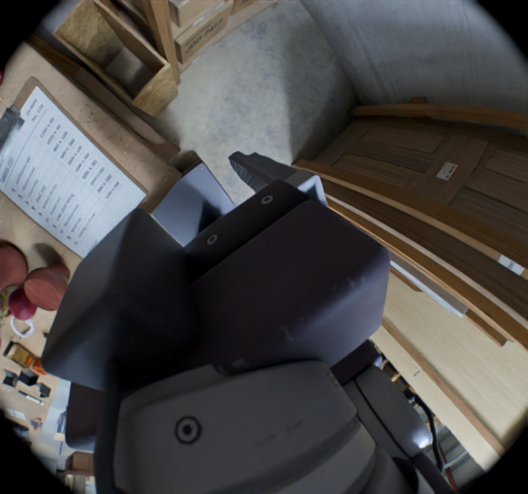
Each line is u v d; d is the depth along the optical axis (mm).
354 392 152
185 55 641
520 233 351
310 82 1100
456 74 551
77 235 300
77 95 201
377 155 949
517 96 370
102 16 366
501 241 329
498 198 438
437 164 674
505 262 317
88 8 287
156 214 949
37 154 206
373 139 1040
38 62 140
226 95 989
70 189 261
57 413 1694
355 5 616
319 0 708
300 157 1305
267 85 1033
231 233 56
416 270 943
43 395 399
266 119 1140
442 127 731
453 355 1337
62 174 243
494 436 678
